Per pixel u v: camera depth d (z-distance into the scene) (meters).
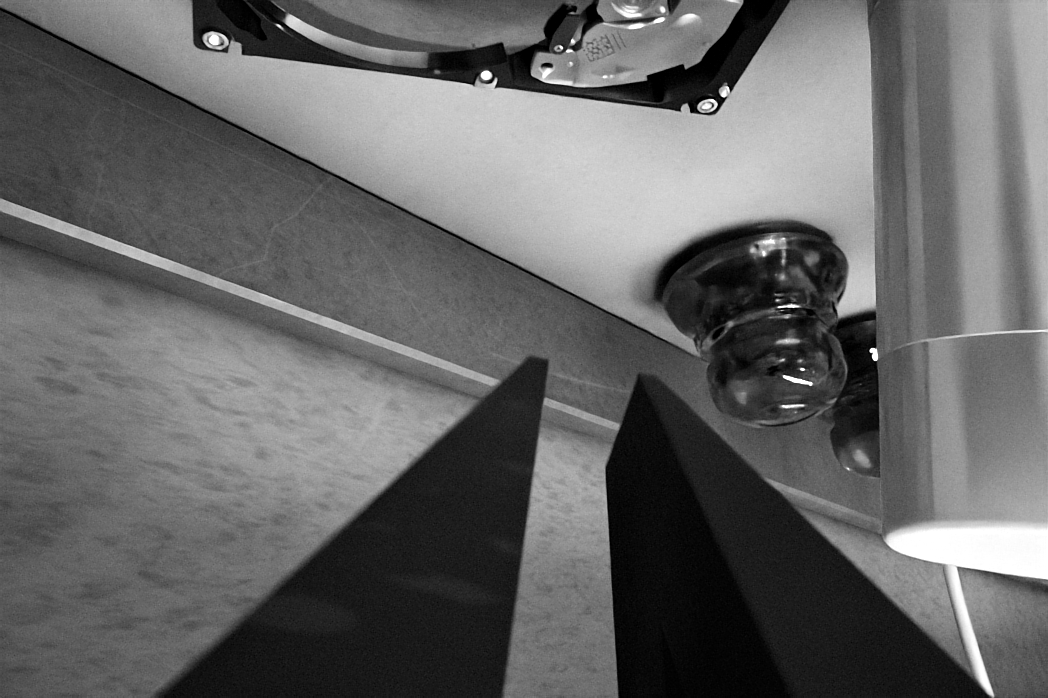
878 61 0.228
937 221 0.194
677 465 0.061
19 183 0.229
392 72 0.250
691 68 0.275
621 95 0.271
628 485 0.070
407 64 0.250
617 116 0.314
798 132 0.334
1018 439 0.168
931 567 0.684
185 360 0.263
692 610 0.055
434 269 0.342
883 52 0.226
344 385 0.306
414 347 0.316
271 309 0.278
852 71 0.309
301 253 0.293
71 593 0.214
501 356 0.352
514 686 0.310
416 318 0.323
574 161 0.332
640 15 0.243
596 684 0.343
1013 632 0.779
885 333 0.196
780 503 0.059
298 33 0.238
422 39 0.243
